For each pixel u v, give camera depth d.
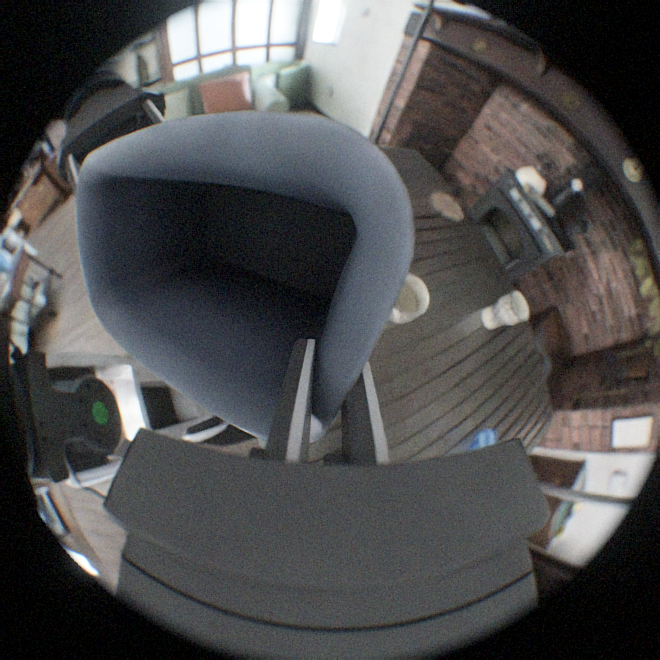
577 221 0.599
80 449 0.097
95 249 0.086
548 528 0.340
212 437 0.821
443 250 0.536
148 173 0.068
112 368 0.205
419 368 0.431
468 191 1.560
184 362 0.107
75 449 0.091
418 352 0.440
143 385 0.270
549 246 0.708
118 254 0.107
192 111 0.984
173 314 0.128
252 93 1.086
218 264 0.202
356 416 0.056
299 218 0.172
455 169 1.557
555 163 0.664
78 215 0.062
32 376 0.054
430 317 0.468
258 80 1.340
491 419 0.430
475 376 0.451
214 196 0.174
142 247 0.127
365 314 0.056
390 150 0.651
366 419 0.055
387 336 0.437
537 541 0.375
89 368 0.164
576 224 0.614
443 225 0.568
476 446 0.381
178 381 0.102
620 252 0.454
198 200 0.162
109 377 0.227
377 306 0.052
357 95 1.210
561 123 0.272
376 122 1.246
